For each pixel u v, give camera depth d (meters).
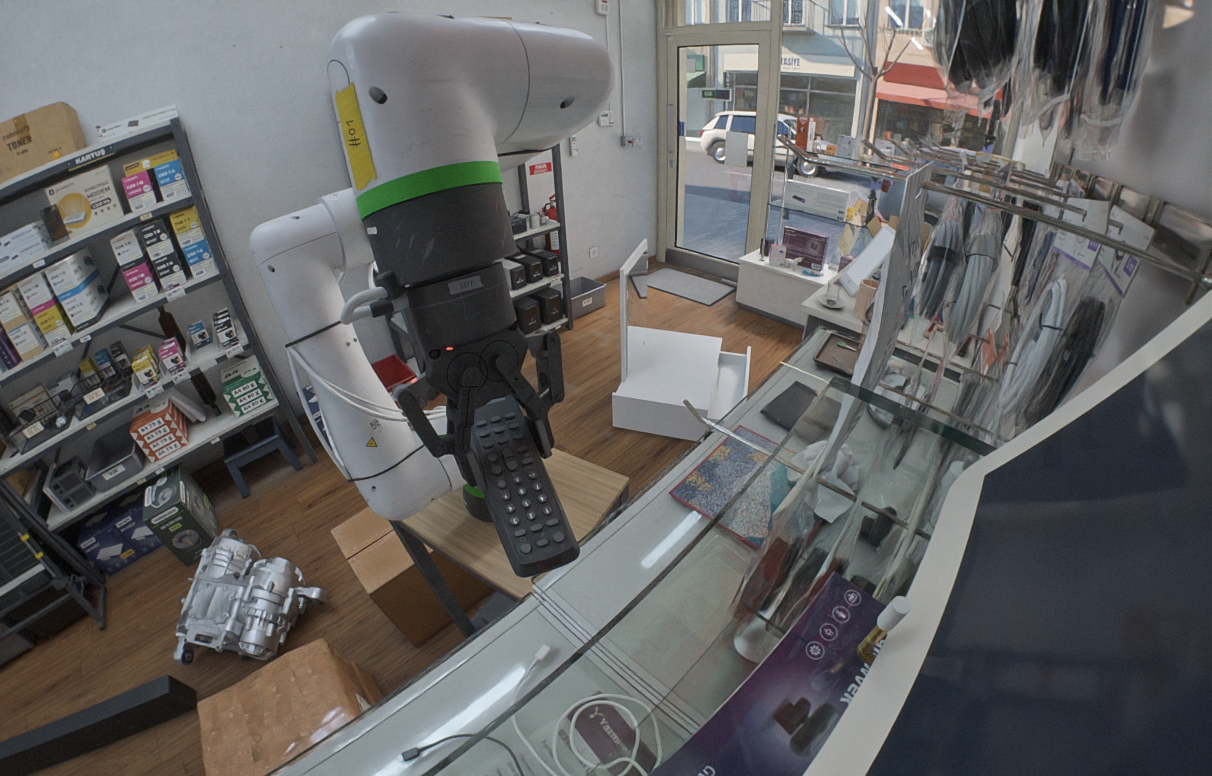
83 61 0.898
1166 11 0.133
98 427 1.465
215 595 1.173
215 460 2.021
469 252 0.262
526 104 0.282
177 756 0.845
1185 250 0.113
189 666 1.131
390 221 0.247
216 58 1.312
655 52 3.144
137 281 1.226
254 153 1.644
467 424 0.319
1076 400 0.087
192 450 1.590
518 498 0.335
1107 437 0.065
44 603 1.008
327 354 0.565
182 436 1.565
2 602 0.820
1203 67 0.101
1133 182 0.215
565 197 3.183
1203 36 0.094
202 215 1.316
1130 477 0.052
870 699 0.072
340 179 2.020
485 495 0.352
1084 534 0.055
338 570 1.587
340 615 1.417
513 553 0.310
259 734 0.738
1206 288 0.092
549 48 0.273
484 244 0.268
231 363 1.944
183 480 1.566
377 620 1.415
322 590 1.381
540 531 0.321
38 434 1.099
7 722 0.655
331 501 1.900
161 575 1.444
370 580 1.134
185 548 1.482
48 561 0.994
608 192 3.468
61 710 0.806
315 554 1.644
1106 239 0.123
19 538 0.907
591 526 0.827
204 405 1.850
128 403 1.310
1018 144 1.555
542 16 2.359
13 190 0.735
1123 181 0.237
